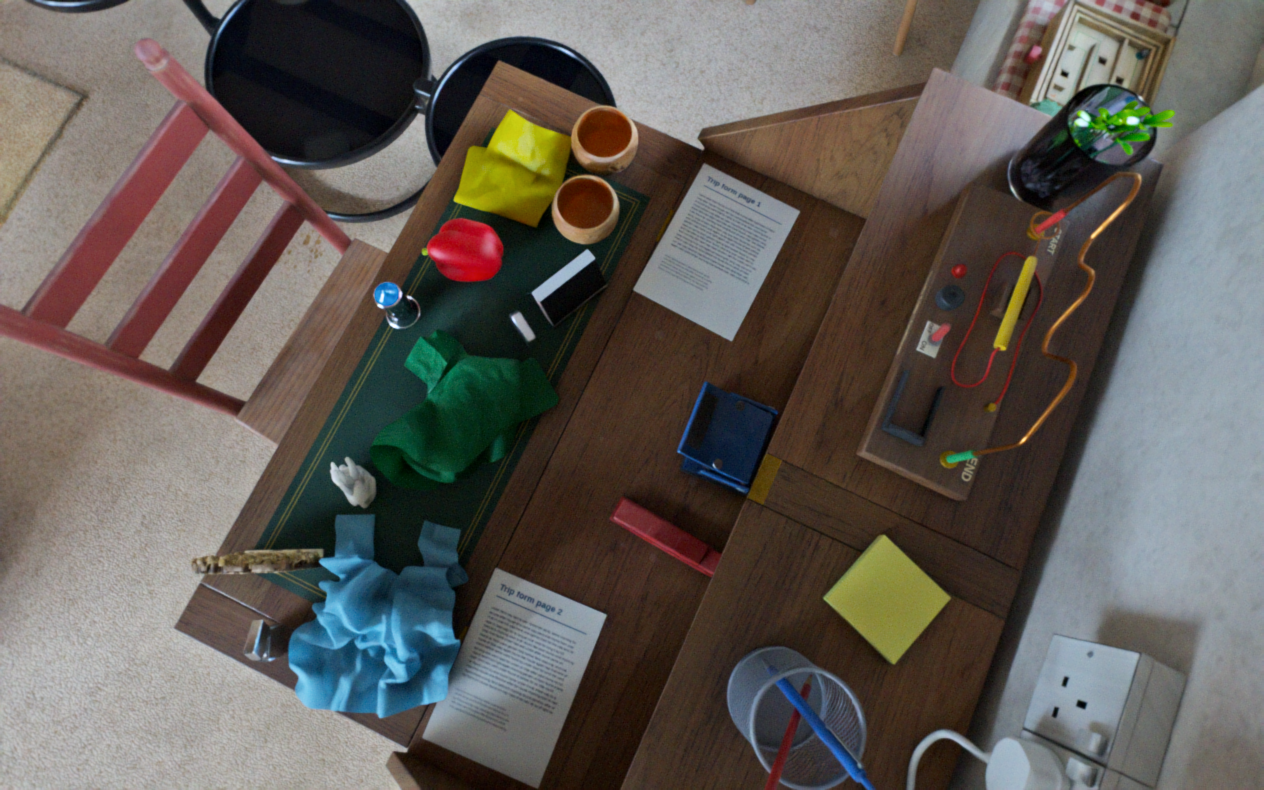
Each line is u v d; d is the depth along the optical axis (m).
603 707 0.817
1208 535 0.461
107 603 1.554
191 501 1.600
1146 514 0.523
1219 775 0.383
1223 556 0.443
